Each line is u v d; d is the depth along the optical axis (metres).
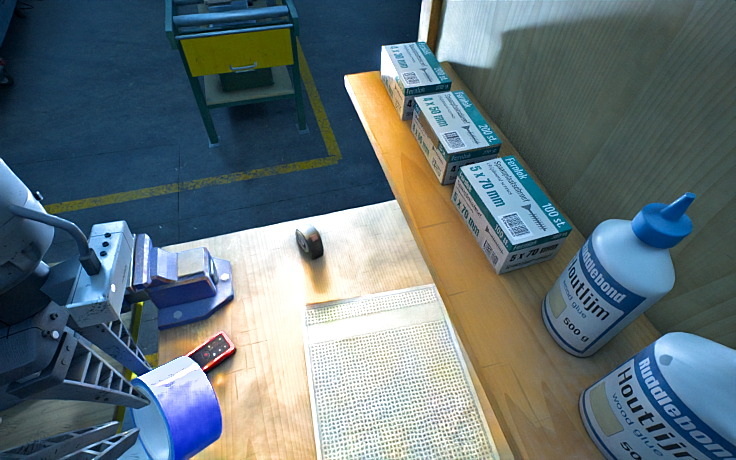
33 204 0.285
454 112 0.579
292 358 0.816
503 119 0.639
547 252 0.477
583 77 0.469
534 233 0.445
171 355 0.815
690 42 0.359
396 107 0.674
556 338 0.425
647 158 0.411
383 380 0.791
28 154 2.460
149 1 3.763
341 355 0.819
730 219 0.356
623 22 0.409
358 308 0.884
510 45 0.585
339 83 3.021
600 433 0.357
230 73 2.331
